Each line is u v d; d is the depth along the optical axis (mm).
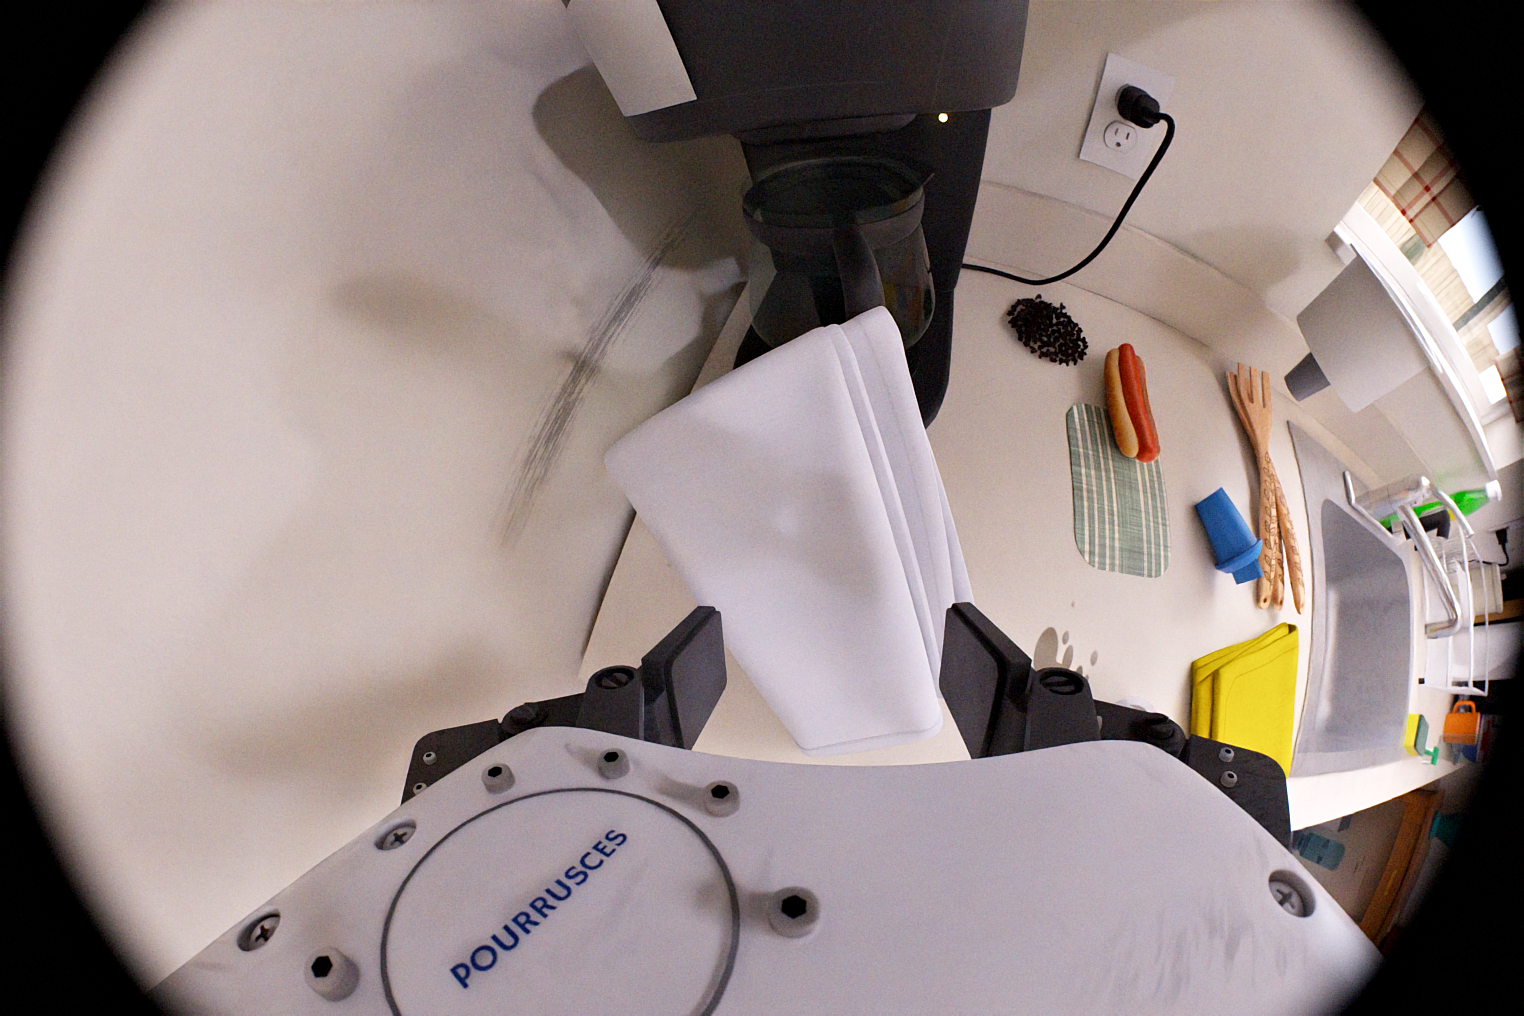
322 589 90
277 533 67
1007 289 288
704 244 309
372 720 110
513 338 170
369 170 55
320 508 87
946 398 270
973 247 299
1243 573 113
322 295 64
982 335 279
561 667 279
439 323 125
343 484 98
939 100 51
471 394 157
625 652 272
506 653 216
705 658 91
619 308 242
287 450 68
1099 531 198
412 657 141
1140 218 153
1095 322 248
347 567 103
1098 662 170
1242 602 120
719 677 101
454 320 132
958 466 250
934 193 175
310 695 76
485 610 195
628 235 219
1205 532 157
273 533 65
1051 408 240
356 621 108
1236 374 154
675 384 346
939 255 224
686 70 52
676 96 61
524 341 178
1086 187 168
